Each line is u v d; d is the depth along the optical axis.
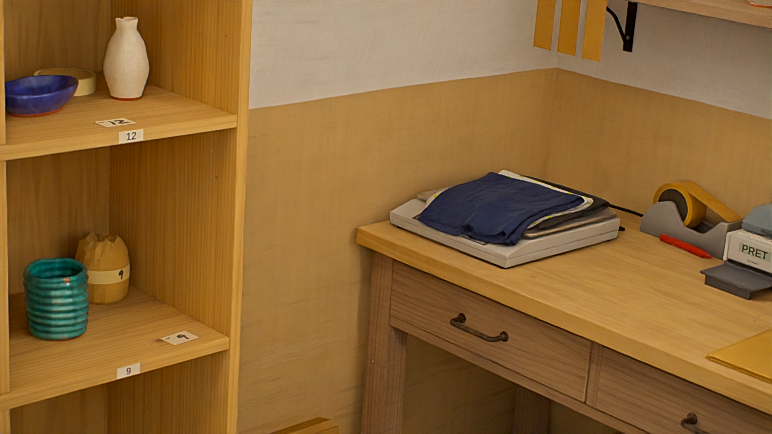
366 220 2.859
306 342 2.833
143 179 2.313
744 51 2.784
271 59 2.576
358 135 2.779
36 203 2.305
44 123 1.969
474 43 2.939
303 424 2.869
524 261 2.649
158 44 2.218
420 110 2.881
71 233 2.368
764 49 2.750
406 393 3.089
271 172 2.648
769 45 2.741
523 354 2.572
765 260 2.596
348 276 2.866
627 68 3.002
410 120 2.869
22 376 2.015
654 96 2.962
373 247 2.787
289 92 2.626
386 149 2.844
